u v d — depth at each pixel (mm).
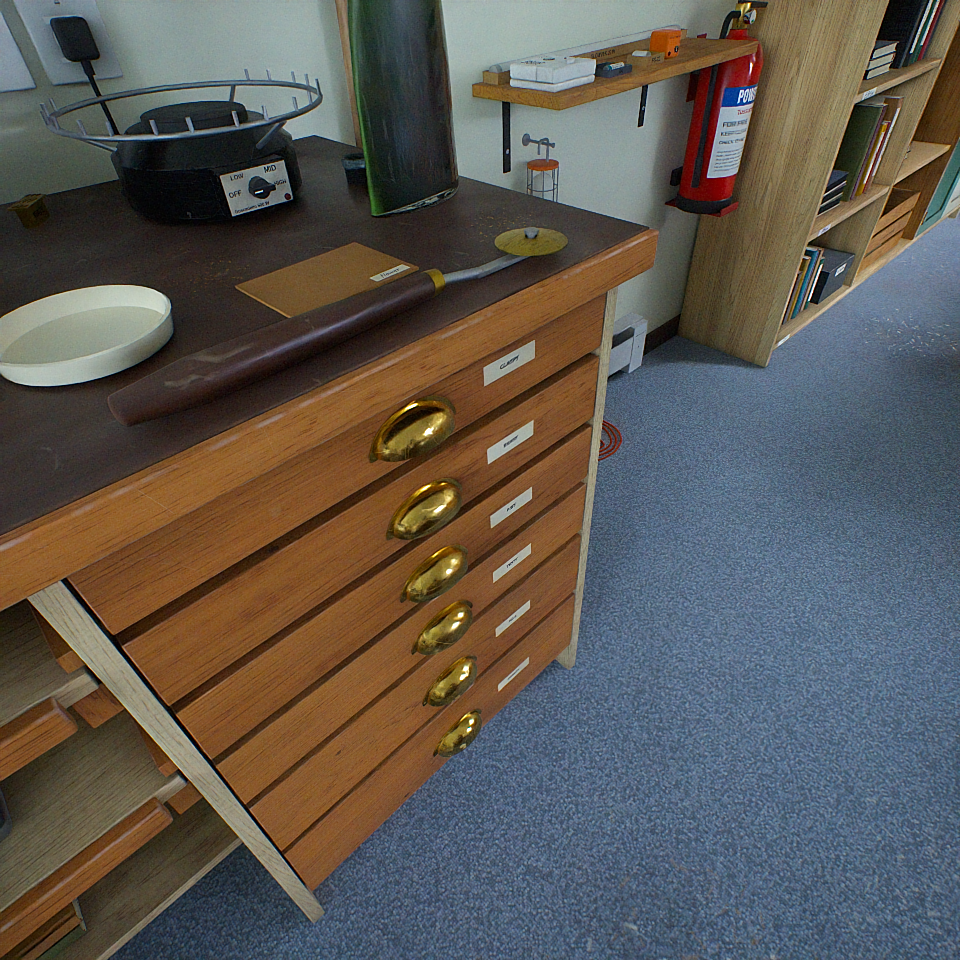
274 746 647
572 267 562
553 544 894
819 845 980
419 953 898
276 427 407
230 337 486
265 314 514
